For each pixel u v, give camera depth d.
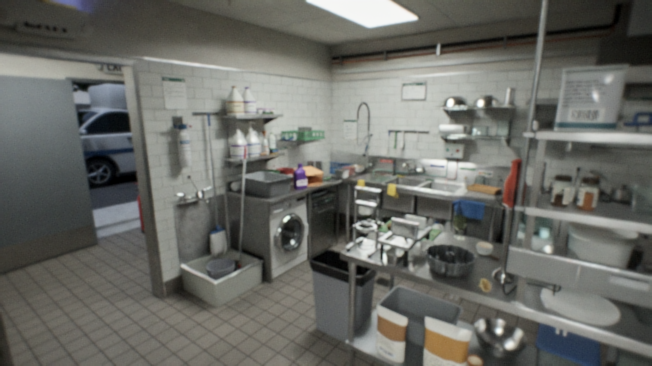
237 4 2.905
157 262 3.042
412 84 4.155
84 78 4.125
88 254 4.081
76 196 4.113
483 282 1.597
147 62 2.748
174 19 2.886
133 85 2.693
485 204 3.183
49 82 3.751
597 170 3.223
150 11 2.718
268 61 3.832
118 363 2.313
